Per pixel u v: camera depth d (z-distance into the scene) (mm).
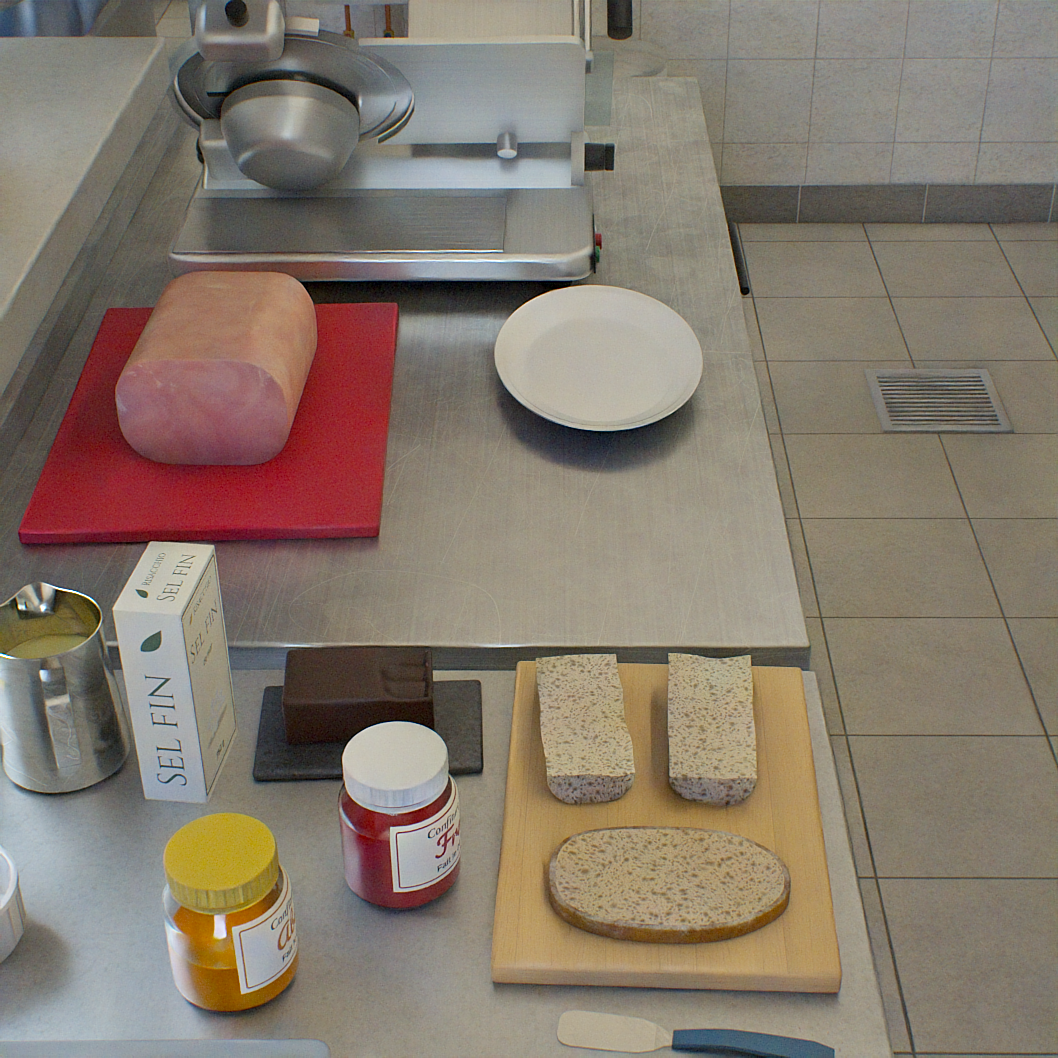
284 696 1219
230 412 1511
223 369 1489
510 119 1928
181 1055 1011
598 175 2128
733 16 3960
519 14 2009
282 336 1545
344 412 1618
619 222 2010
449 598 1396
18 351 767
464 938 1093
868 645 2827
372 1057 1016
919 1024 2180
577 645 1346
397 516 1497
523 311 1772
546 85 1860
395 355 1743
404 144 2006
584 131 2118
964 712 2684
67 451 1564
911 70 4022
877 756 2601
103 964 1078
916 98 4058
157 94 1035
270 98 1845
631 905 1072
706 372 1707
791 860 1122
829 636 2849
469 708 1269
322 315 1785
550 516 1495
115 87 982
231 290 1596
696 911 1068
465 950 1085
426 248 1828
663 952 1058
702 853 1109
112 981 1067
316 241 1845
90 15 2416
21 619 1215
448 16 2009
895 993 2221
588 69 1852
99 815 1190
